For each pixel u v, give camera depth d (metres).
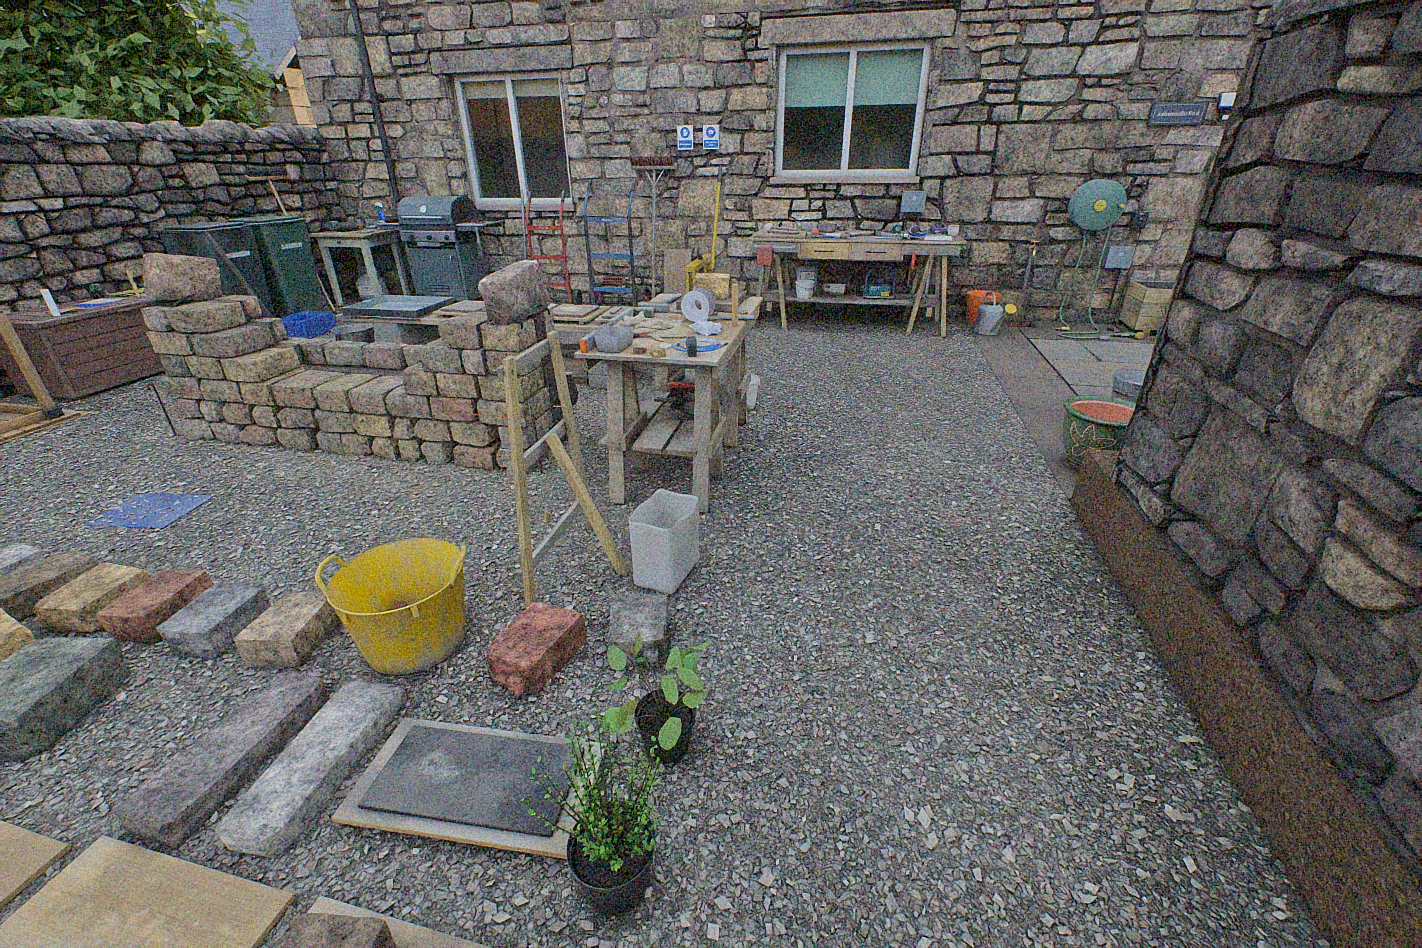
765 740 1.693
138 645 2.061
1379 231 1.301
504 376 1.897
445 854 1.436
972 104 5.224
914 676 1.902
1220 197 1.904
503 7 5.674
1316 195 1.499
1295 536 1.455
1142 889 1.347
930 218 5.652
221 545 2.603
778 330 5.632
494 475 3.127
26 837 1.462
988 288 5.807
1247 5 4.555
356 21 5.888
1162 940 1.260
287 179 6.267
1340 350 1.378
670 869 1.399
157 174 5.095
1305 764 1.348
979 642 2.027
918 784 1.576
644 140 5.899
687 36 5.439
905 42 5.213
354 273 7.189
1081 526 2.644
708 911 1.319
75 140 4.520
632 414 2.941
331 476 3.148
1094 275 5.579
